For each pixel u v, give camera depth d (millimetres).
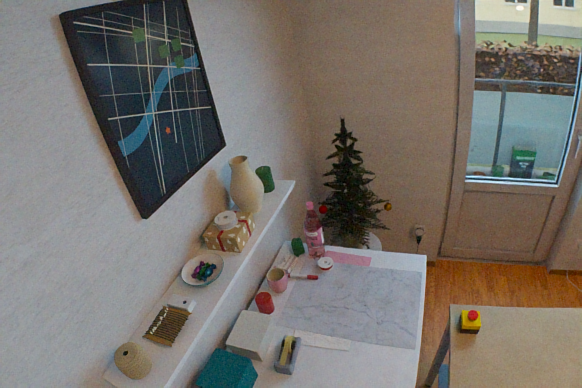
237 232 917
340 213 1676
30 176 478
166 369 624
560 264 1696
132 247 727
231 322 1176
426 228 1986
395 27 1379
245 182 1012
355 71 1591
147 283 774
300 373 973
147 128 733
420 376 1487
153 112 746
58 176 535
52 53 487
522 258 1908
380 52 1482
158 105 759
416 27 1339
